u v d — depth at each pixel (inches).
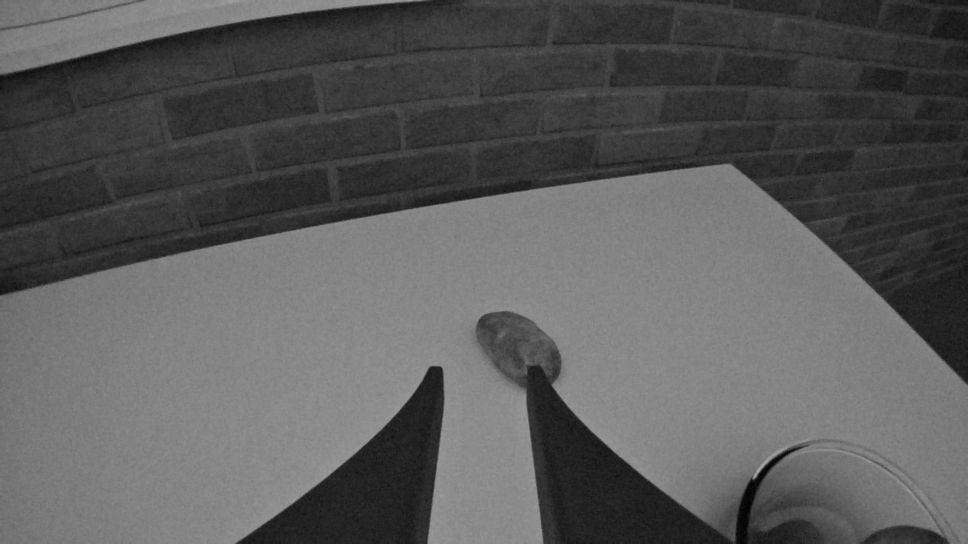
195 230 29.86
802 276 26.53
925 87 41.08
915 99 41.89
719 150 38.63
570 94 31.77
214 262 25.75
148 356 20.94
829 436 18.92
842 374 21.37
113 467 16.84
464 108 30.25
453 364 21.49
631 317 23.81
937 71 40.25
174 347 21.42
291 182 29.95
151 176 26.54
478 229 28.39
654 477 17.84
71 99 22.07
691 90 34.17
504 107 31.00
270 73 25.39
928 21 35.55
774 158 41.23
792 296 25.27
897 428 19.02
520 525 16.50
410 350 21.97
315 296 24.15
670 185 32.80
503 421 19.54
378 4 24.80
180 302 23.50
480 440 18.89
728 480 17.67
